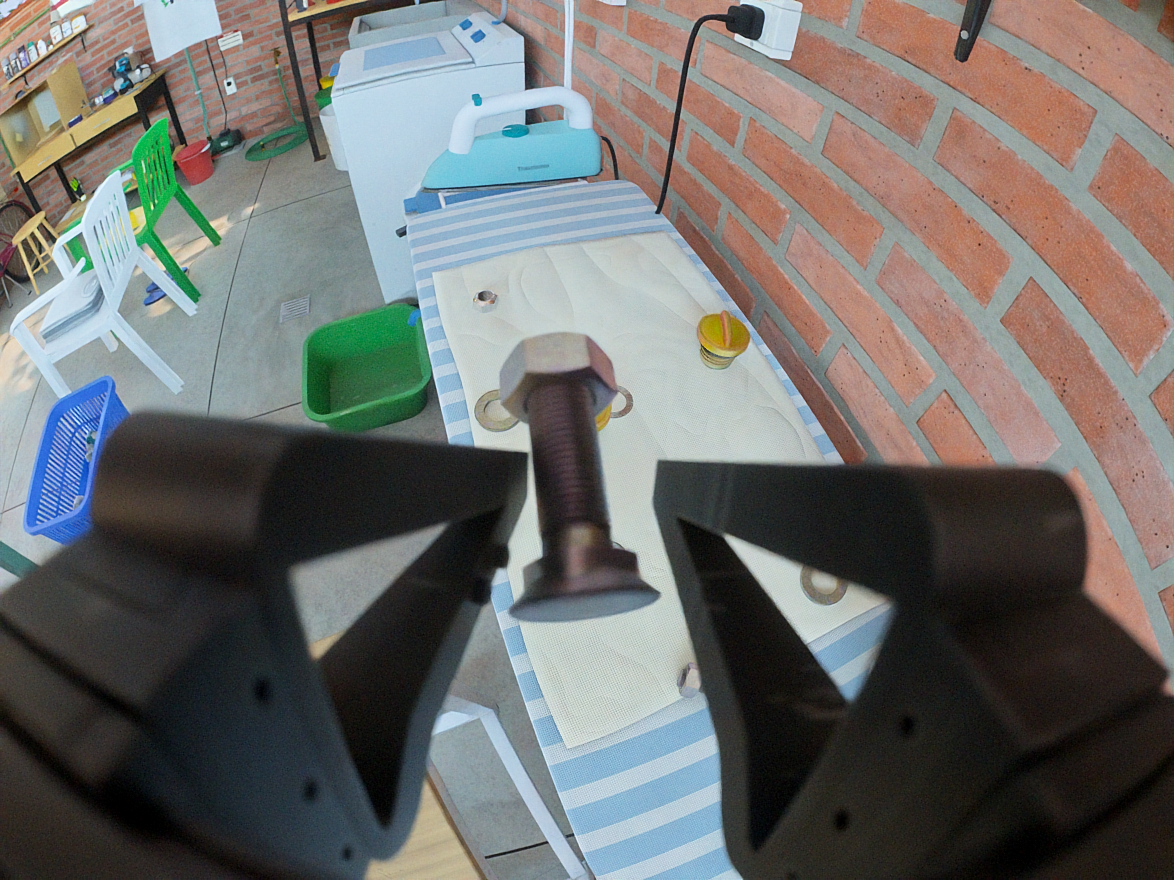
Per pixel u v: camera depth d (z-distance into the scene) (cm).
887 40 29.7
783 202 53.7
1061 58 15.8
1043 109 19.6
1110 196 17.5
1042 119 20.1
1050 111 19.1
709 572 7.4
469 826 88.2
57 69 132.5
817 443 44.8
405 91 108.5
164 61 196.0
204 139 238.2
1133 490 20.8
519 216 62.8
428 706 5.5
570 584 7.7
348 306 174.8
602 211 64.1
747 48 47.5
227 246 201.0
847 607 35.8
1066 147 19.3
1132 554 20.9
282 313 174.0
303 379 136.1
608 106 88.5
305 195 224.2
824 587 36.8
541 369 9.9
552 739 30.5
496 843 86.4
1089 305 22.2
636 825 27.1
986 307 32.2
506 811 91.0
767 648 6.1
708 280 56.9
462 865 25.0
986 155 26.5
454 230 60.8
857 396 51.4
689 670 31.3
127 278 127.4
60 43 122.0
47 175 195.6
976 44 21.9
